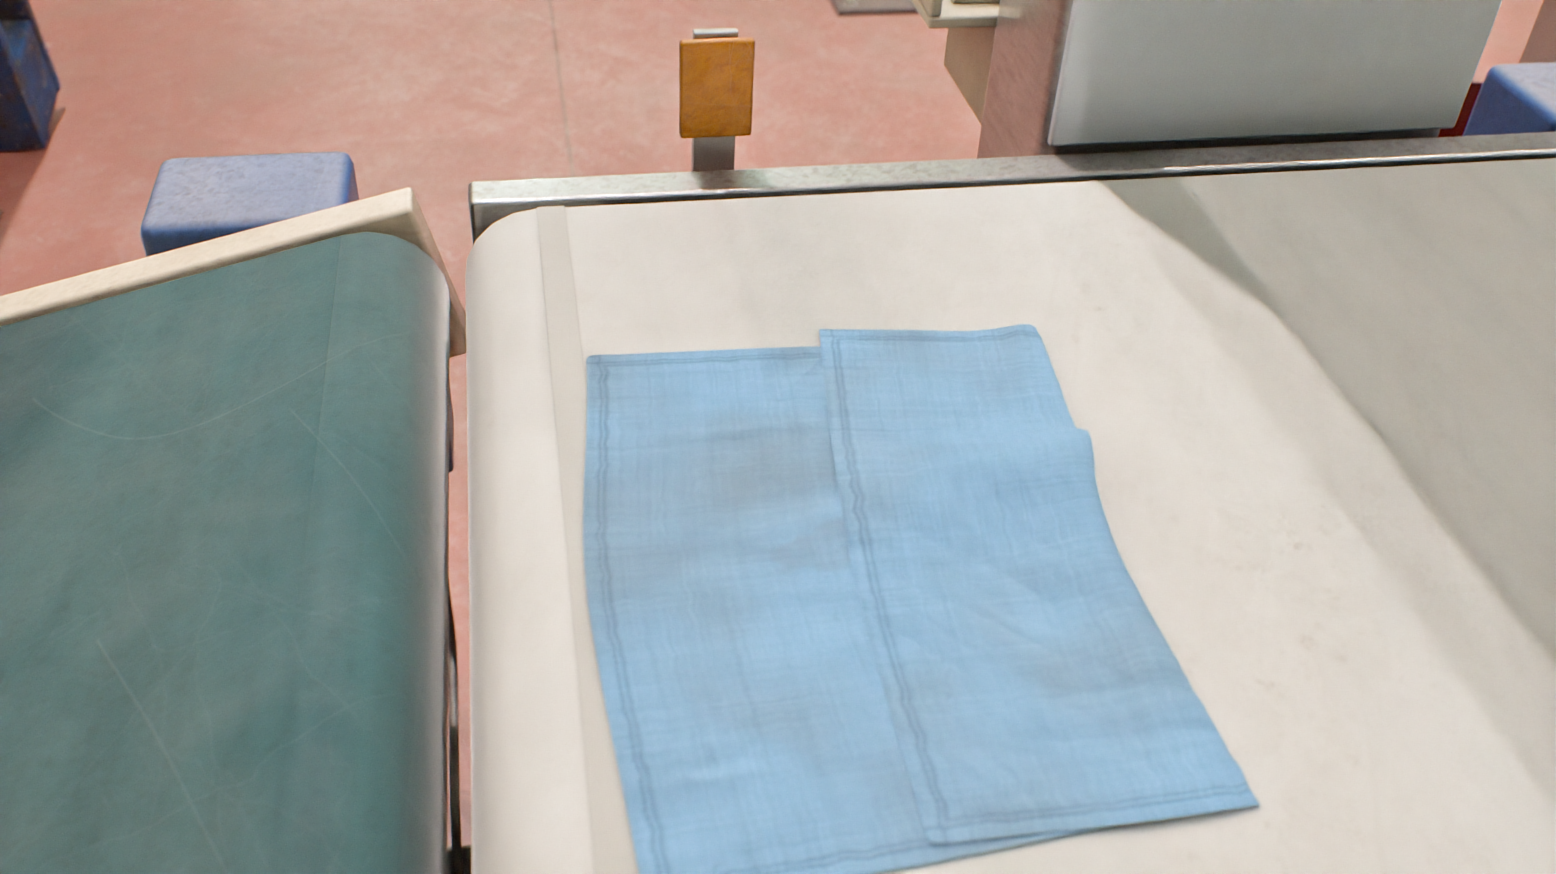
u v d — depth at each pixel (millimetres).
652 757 462
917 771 460
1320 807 460
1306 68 806
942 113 2400
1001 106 879
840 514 549
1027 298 687
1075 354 652
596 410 601
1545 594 542
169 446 613
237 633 517
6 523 594
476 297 698
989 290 691
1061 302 685
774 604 518
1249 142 839
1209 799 457
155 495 589
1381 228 755
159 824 457
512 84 2413
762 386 620
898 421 604
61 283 746
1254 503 576
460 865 960
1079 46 771
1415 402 635
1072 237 734
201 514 573
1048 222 745
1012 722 478
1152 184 782
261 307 684
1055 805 453
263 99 2329
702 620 510
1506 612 533
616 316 659
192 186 802
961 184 783
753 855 435
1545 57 1123
